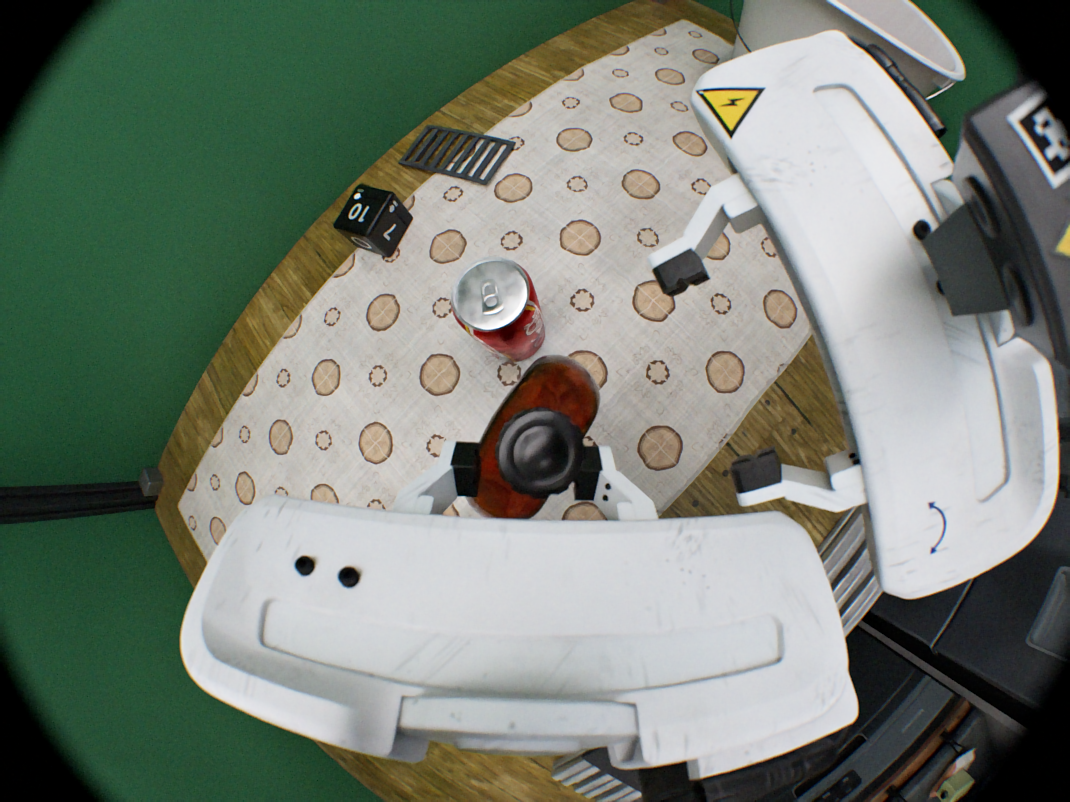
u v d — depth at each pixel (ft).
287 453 1.356
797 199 0.281
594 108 1.339
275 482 1.357
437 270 1.342
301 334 1.400
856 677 1.754
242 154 0.911
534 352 1.239
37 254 0.395
